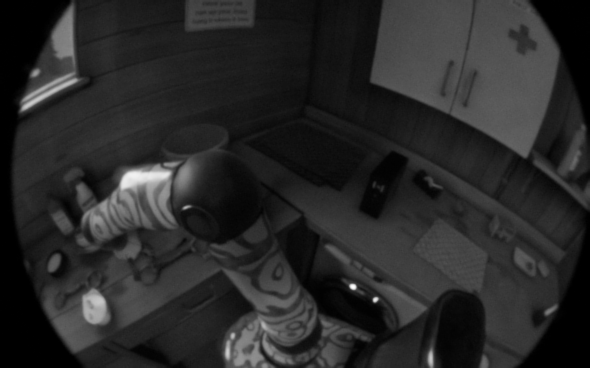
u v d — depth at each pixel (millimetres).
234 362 431
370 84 1115
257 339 495
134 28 526
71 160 546
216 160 198
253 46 965
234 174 199
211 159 198
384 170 765
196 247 644
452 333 189
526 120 481
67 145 512
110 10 408
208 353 995
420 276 620
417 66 714
